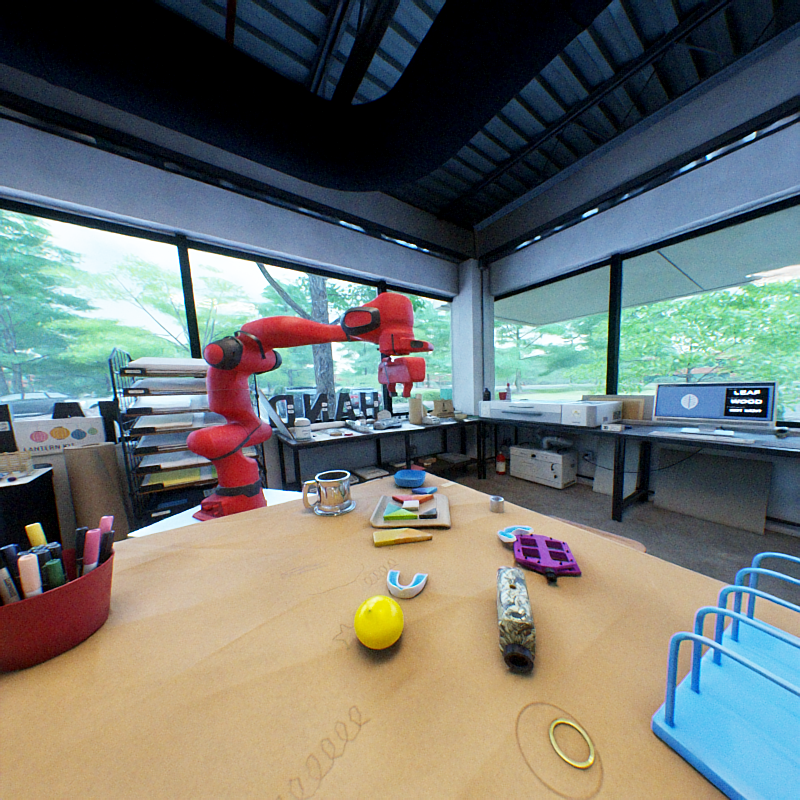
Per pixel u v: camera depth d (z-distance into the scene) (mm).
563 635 359
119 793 227
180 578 489
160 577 493
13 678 322
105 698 298
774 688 279
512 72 1117
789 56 1664
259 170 2225
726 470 1962
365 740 257
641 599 415
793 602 1252
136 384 1621
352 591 447
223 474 835
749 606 357
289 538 612
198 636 371
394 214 2946
